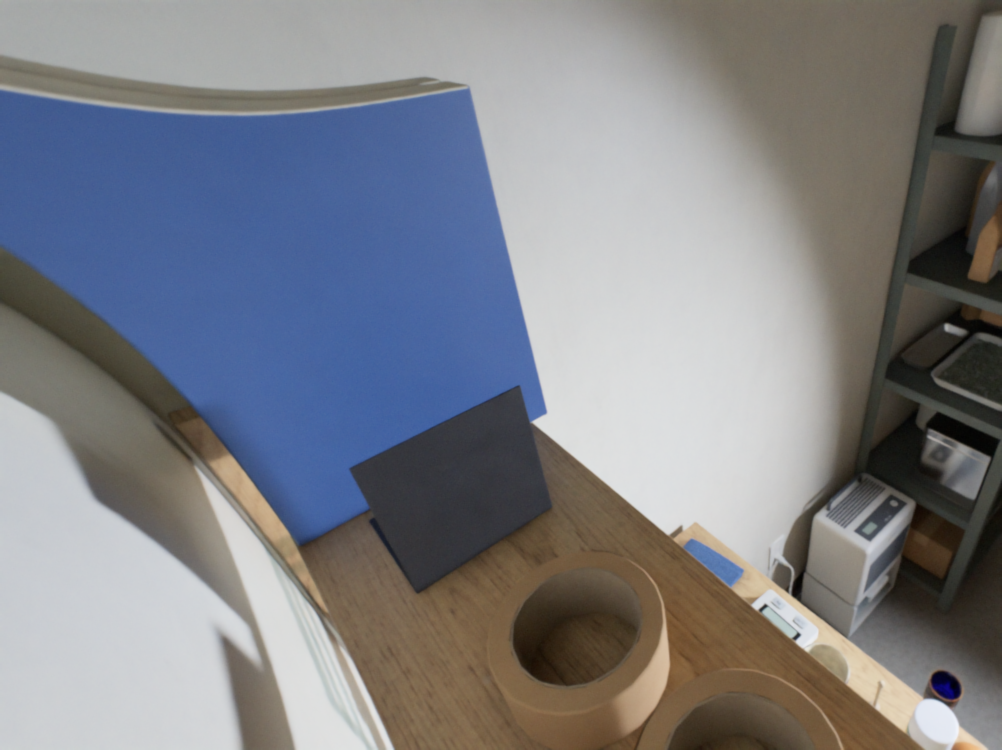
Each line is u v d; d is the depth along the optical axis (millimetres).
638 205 905
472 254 467
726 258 1107
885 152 1349
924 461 1915
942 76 1311
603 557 388
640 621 349
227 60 531
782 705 306
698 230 1022
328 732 460
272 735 345
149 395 586
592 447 1065
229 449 404
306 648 555
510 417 421
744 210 1086
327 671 590
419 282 447
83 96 316
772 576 1980
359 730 581
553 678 374
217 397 386
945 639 2012
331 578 443
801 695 310
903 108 1324
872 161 1326
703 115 922
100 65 504
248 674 360
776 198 1138
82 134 317
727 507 1540
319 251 390
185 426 564
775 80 1001
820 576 1974
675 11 807
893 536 1857
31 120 311
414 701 365
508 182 743
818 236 1299
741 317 1222
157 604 308
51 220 322
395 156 398
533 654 385
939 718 840
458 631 404
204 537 448
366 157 386
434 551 424
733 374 1292
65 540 284
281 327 393
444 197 433
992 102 1318
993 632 2024
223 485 659
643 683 328
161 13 509
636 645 337
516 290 509
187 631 318
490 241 473
